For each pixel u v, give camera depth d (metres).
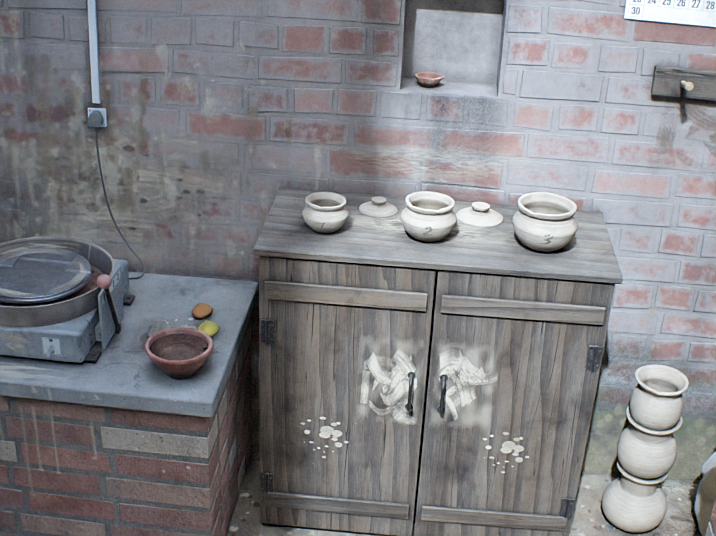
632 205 2.900
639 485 2.966
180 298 2.974
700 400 3.152
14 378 2.549
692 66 2.712
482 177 2.908
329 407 2.793
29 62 2.880
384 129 2.875
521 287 2.584
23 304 2.666
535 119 2.821
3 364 2.606
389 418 2.790
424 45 2.891
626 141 2.822
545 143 2.848
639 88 2.752
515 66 2.764
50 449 2.658
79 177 3.026
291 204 2.865
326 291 2.629
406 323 2.659
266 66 2.827
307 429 2.831
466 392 2.729
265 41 2.796
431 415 2.774
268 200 3.003
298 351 2.726
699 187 2.858
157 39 2.821
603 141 2.829
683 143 2.809
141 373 2.603
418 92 2.821
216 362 2.668
